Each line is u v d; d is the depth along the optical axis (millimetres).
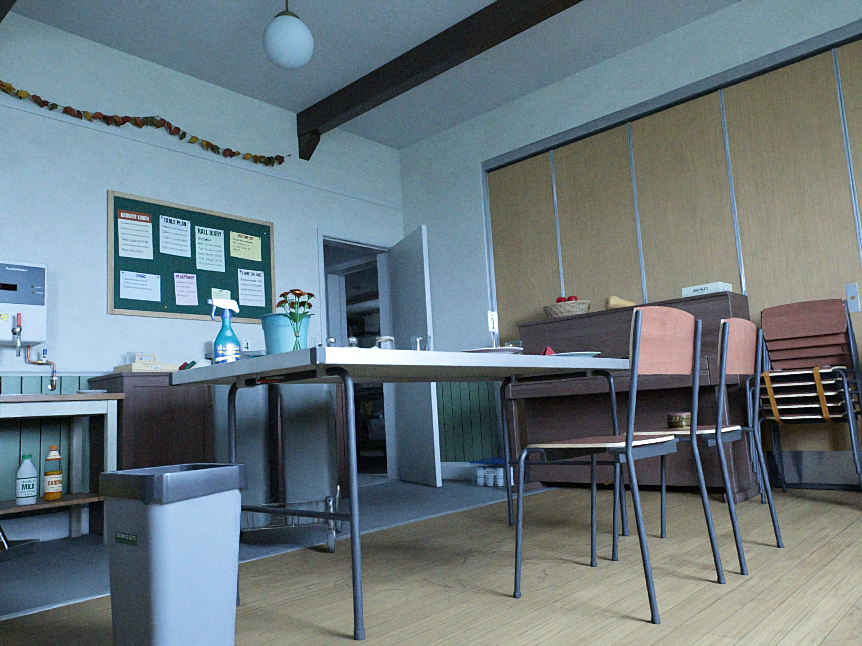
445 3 4027
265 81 4819
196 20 4054
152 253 4296
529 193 5247
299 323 2119
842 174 3809
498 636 1668
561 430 4468
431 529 3234
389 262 5992
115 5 3873
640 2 4141
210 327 4551
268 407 2991
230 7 3947
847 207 3783
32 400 3185
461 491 4671
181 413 3837
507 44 4519
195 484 1583
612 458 4211
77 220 4000
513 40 4474
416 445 5366
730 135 4236
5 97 3783
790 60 4025
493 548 2712
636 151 4659
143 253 4255
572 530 2998
